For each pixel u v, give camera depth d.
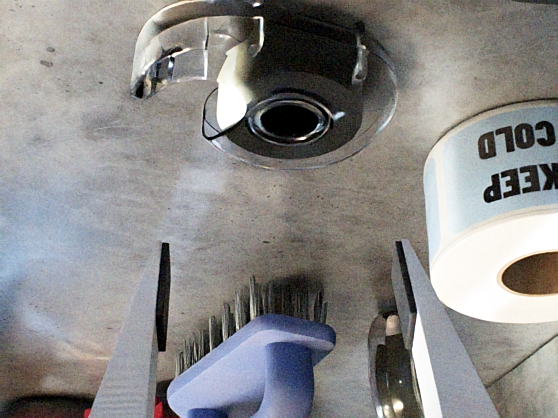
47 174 0.454
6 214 0.486
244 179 0.456
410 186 0.458
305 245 0.507
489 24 0.362
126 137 0.428
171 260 0.523
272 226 0.491
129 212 0.482
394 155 0.437
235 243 0.506
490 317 0.450
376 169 0.447
